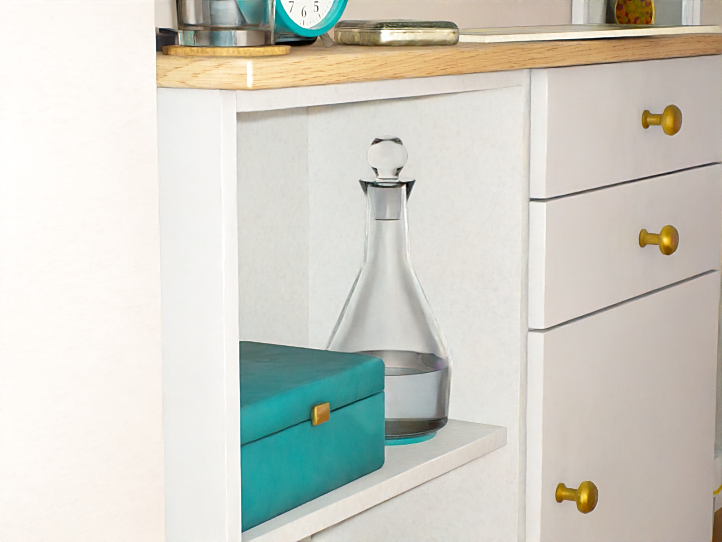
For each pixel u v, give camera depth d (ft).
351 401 4.814
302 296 5.819
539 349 5.448
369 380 4.891
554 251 5.448
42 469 3.526
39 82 3.427
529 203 5.400
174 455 4.263
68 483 3.600
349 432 4.817
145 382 3.800
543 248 5.393
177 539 4.294
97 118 3.589
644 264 6.057
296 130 5.709
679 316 6.370
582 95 5.525
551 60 5.233
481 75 5.091
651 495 6.283
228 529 4.209
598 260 5.732
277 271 5.684
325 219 5.777
